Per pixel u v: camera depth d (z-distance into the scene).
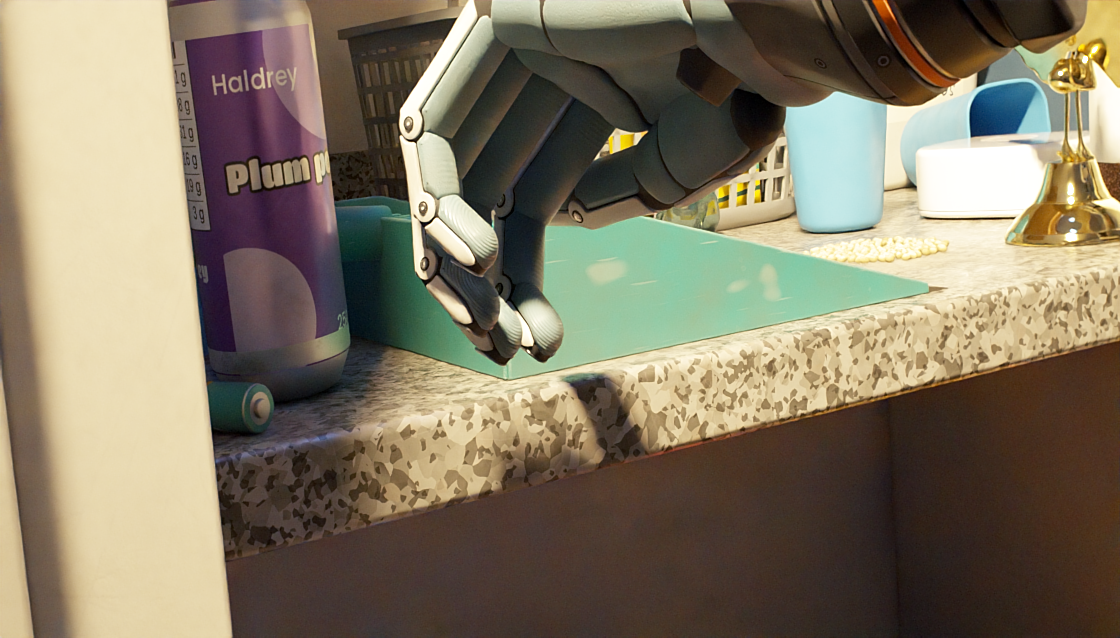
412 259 0.607
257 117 0.521
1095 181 0.741
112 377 0.295
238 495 0.473
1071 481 1.124
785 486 1.257
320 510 0.487
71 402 0.291
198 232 0.537
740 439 1.231
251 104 0.520
